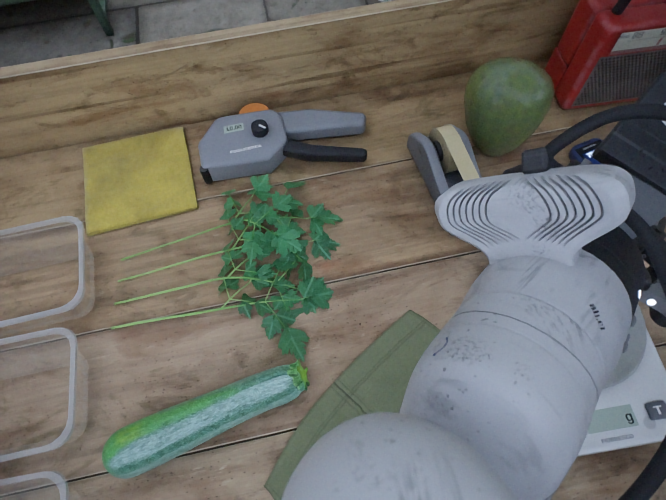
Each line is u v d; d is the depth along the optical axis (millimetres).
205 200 620
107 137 669
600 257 234
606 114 207
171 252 587
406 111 678
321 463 128
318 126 633
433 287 555
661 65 607
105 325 547
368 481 118
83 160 649
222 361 524
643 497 171
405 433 131
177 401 506
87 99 605
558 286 212
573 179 209
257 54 599
